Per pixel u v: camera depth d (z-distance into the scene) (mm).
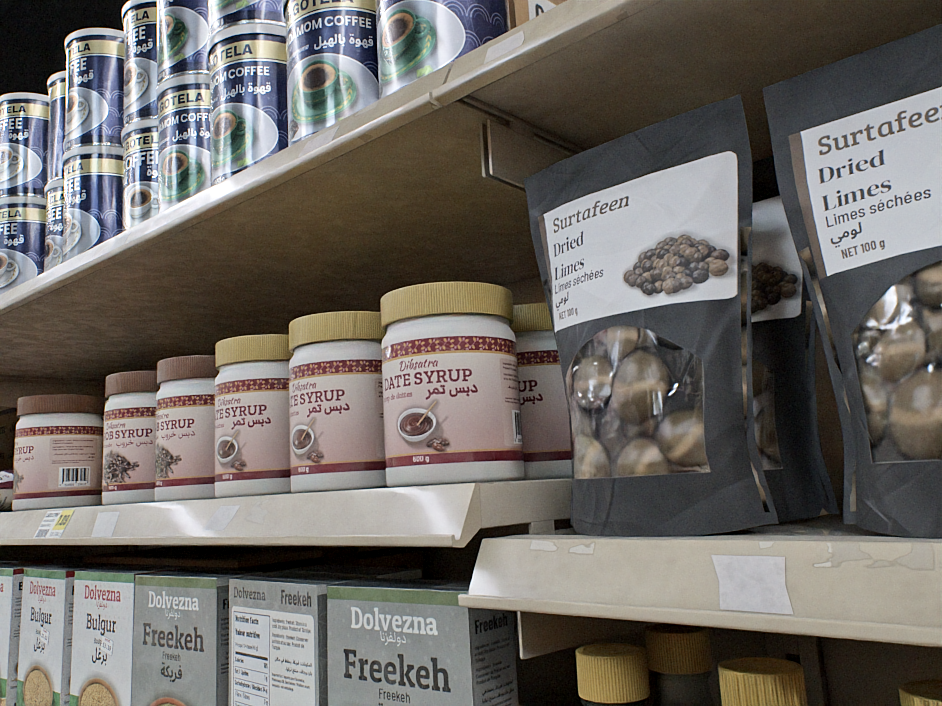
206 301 966
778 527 417
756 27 437
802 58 473
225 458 642
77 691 779
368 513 498
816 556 326
